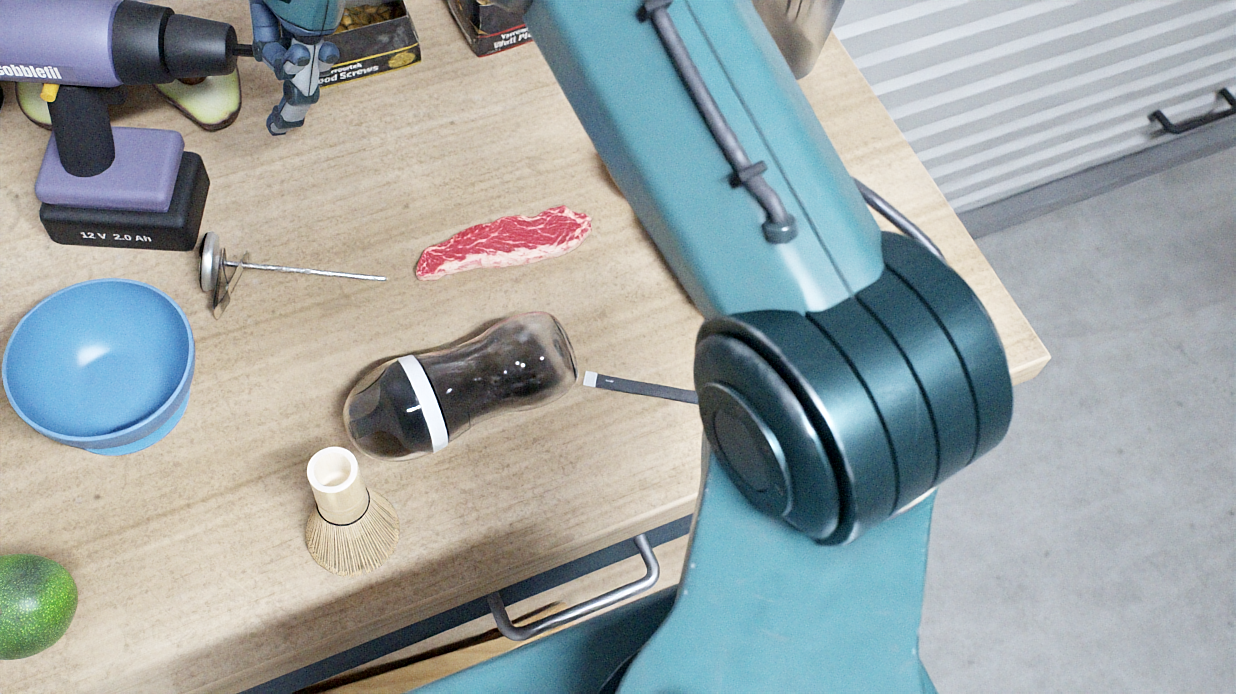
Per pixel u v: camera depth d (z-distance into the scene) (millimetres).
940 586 1800
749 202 452
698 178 457
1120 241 2130
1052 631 1778
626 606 550
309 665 870
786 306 452
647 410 905
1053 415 1953
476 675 528
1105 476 1906
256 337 913
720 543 483
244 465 863
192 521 840
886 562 484
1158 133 2149
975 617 1780
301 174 988
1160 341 2035
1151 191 2189
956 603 1789
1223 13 1857
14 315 909
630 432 896
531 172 1004
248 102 1020
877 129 1051
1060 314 2048
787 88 471
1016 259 2097
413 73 1047
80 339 878
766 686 457
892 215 501
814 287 450
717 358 464
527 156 1012
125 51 768
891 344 442
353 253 955
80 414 862
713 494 493
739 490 494
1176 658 1770
